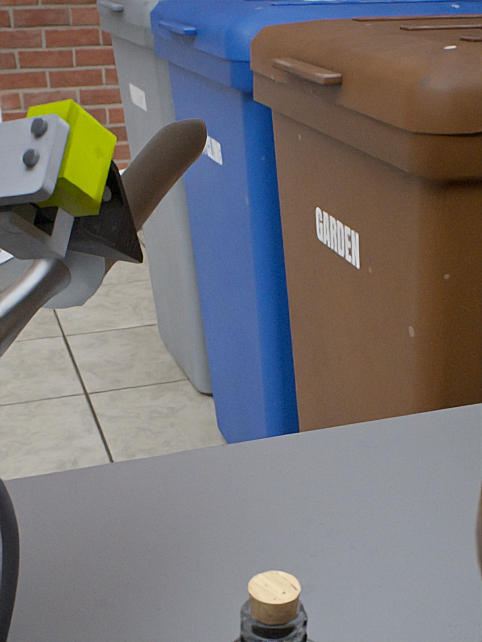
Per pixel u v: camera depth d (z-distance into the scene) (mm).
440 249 985
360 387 1273
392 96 926
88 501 488
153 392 2579
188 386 2613
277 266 1652
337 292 1271
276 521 472
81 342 2901
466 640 392
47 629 398
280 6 1512
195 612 408
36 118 288
